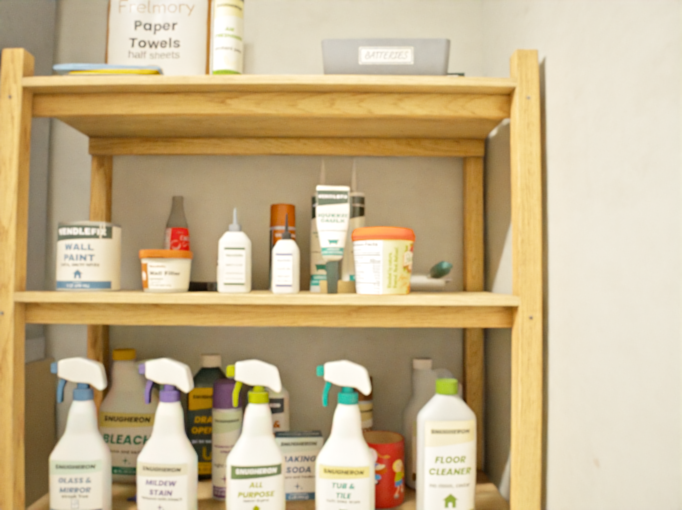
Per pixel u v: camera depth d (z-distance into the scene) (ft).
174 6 3.751
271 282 3.853
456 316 3.022
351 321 3.020
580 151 2.550
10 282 2.897
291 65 4.270
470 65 4.272
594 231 2.409
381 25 4.282
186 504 3.015
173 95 3.063
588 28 2.448
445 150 4.043
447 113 3.061
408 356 4.192
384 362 4.190
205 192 4.234
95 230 3.091
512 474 2.958
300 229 4.225
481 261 4.080
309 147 4.042
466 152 4.042
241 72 3.152
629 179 2.111
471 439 3.038
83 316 3.019
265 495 3.011
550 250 2.916
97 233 3.096
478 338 4.060
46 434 3.982
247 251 3.118
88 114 3.068
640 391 2.017
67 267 3.061
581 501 2.486
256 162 4.243
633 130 2.078
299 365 4.189
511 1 3.552
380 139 4.045
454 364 4.190
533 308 2.896
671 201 1.835
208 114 3.083
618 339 2.189
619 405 2.169
